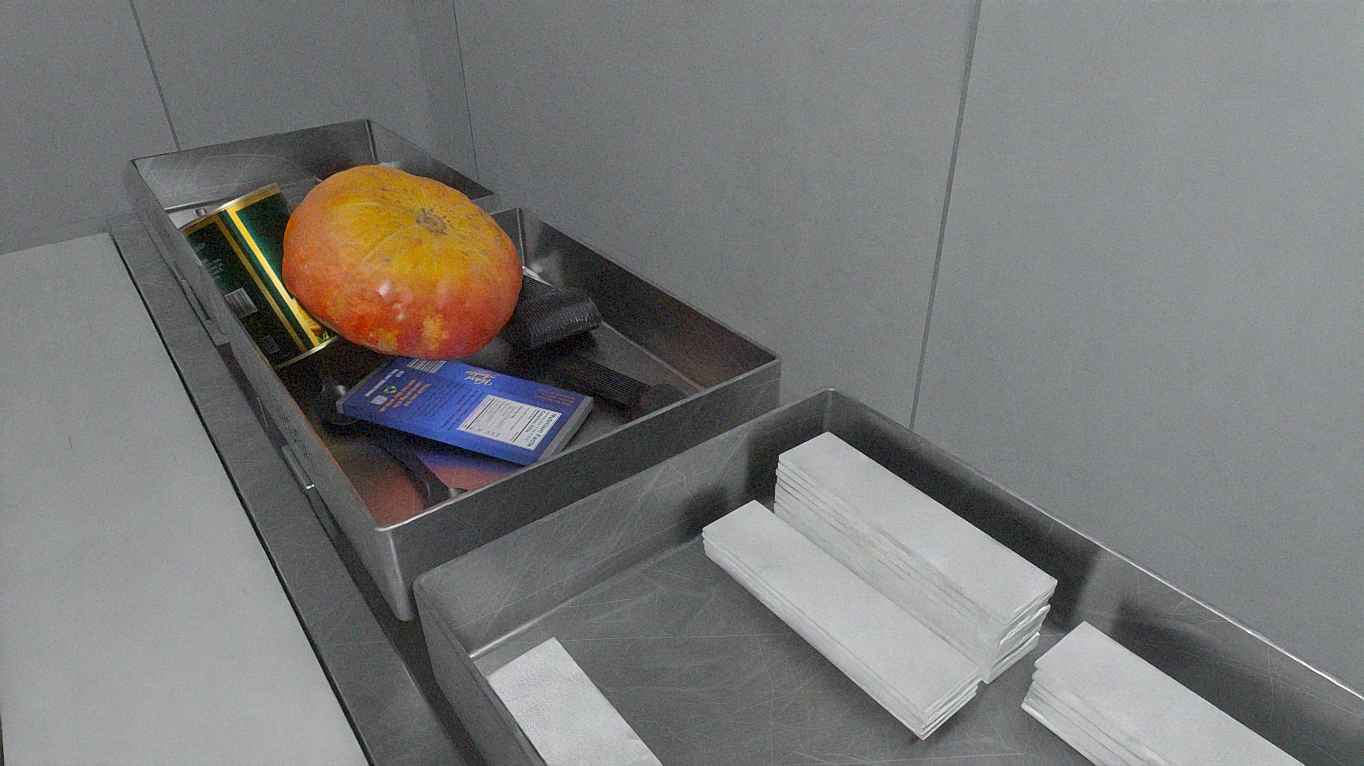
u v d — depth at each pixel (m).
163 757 0.429
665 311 0.678
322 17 1.775
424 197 0.665
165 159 1.003
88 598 0.522
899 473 0.521
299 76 1.795
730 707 0.421
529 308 0.710
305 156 1.095
